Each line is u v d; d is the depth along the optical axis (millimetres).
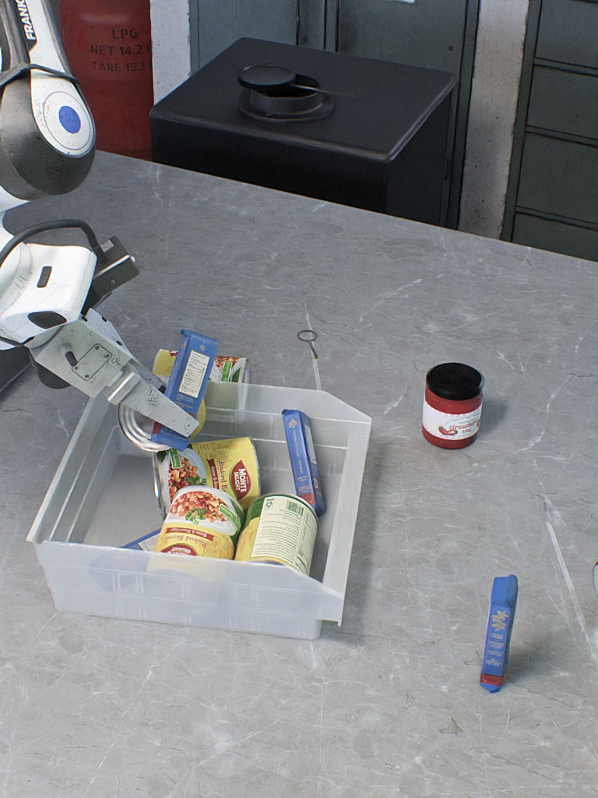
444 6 2791
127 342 1710
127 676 1252
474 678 1259
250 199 2035
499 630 1201
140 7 3360
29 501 1453
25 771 1161
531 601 1344
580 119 2790
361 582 1362
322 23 2932
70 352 1179
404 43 2873
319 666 1268
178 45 3125
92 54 3409
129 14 3351
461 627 1313
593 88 2744
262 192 2055
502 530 1431
